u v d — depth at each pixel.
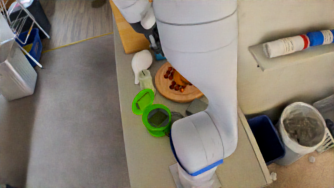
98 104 1.924
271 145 1.230
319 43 0.733
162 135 0.676
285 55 0.752
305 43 0.715
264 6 0.658
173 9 0.187
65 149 1.674
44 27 2.671
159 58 0.878
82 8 3.078
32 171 1.565
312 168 1.308
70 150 1.664
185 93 0.755
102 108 1.892
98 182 1.479
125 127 0.717
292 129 1.449
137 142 0.679
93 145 1.675
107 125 1.778
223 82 0.237
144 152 0.655
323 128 1.115
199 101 0.709
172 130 0.344
